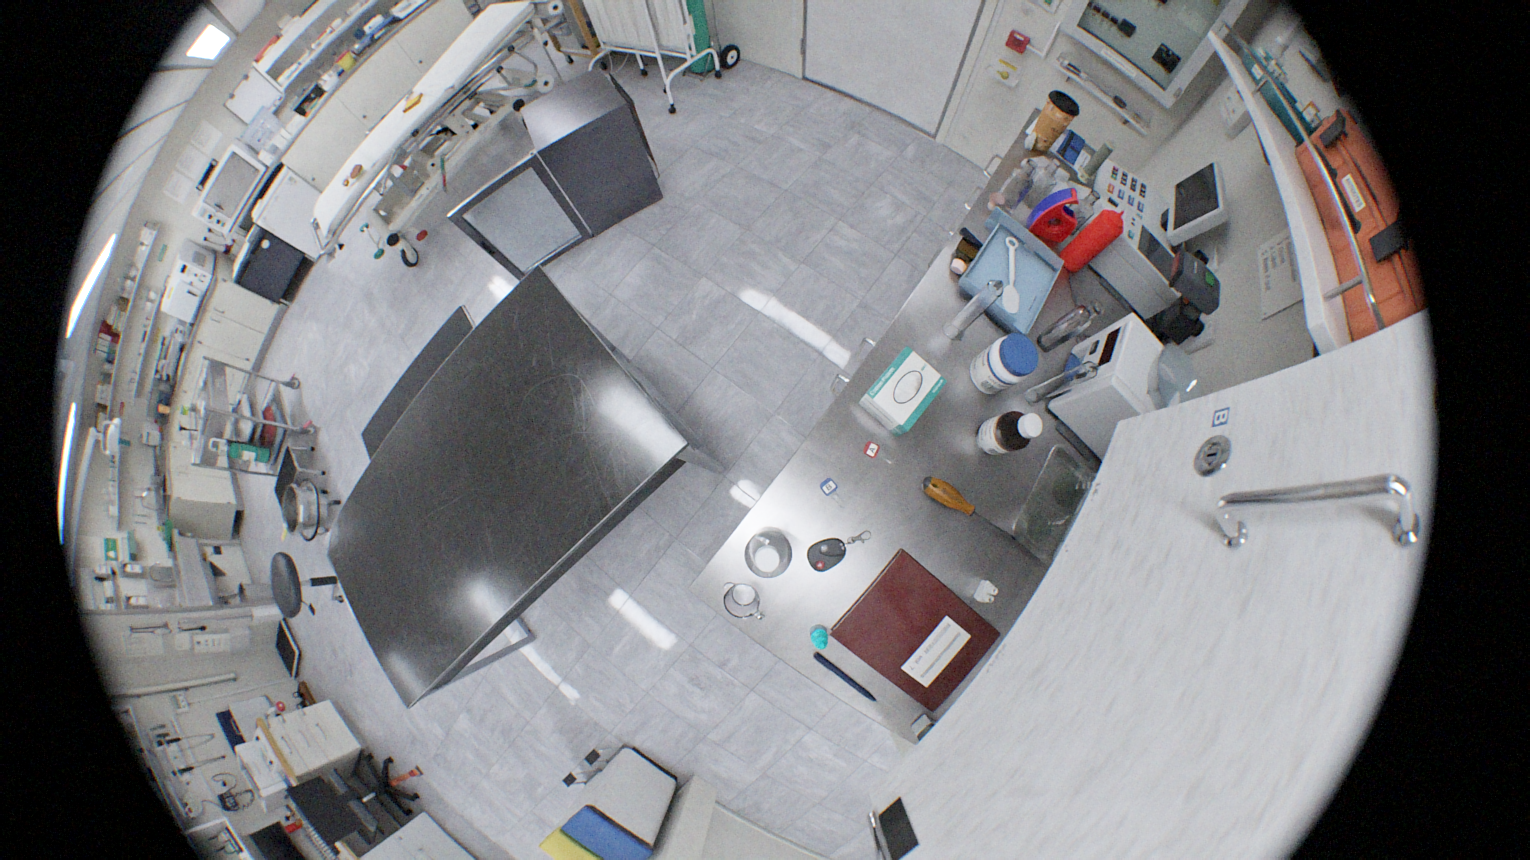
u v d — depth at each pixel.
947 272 0.637
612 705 1.410
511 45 1.320
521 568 0.780
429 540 0.808
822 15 1.369
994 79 1.173
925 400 0.545
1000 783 0.161
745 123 1.826
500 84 2.180
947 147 1.715
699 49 1.727
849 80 1.705
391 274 1.904
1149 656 0.131
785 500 0.598
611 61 2.064
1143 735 0.100
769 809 1.277
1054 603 0.245
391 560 0.809
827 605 0.567
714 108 1.867
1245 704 0.054
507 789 1.346
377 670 1.494
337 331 1.898
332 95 1.320
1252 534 0.099
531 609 1.501
